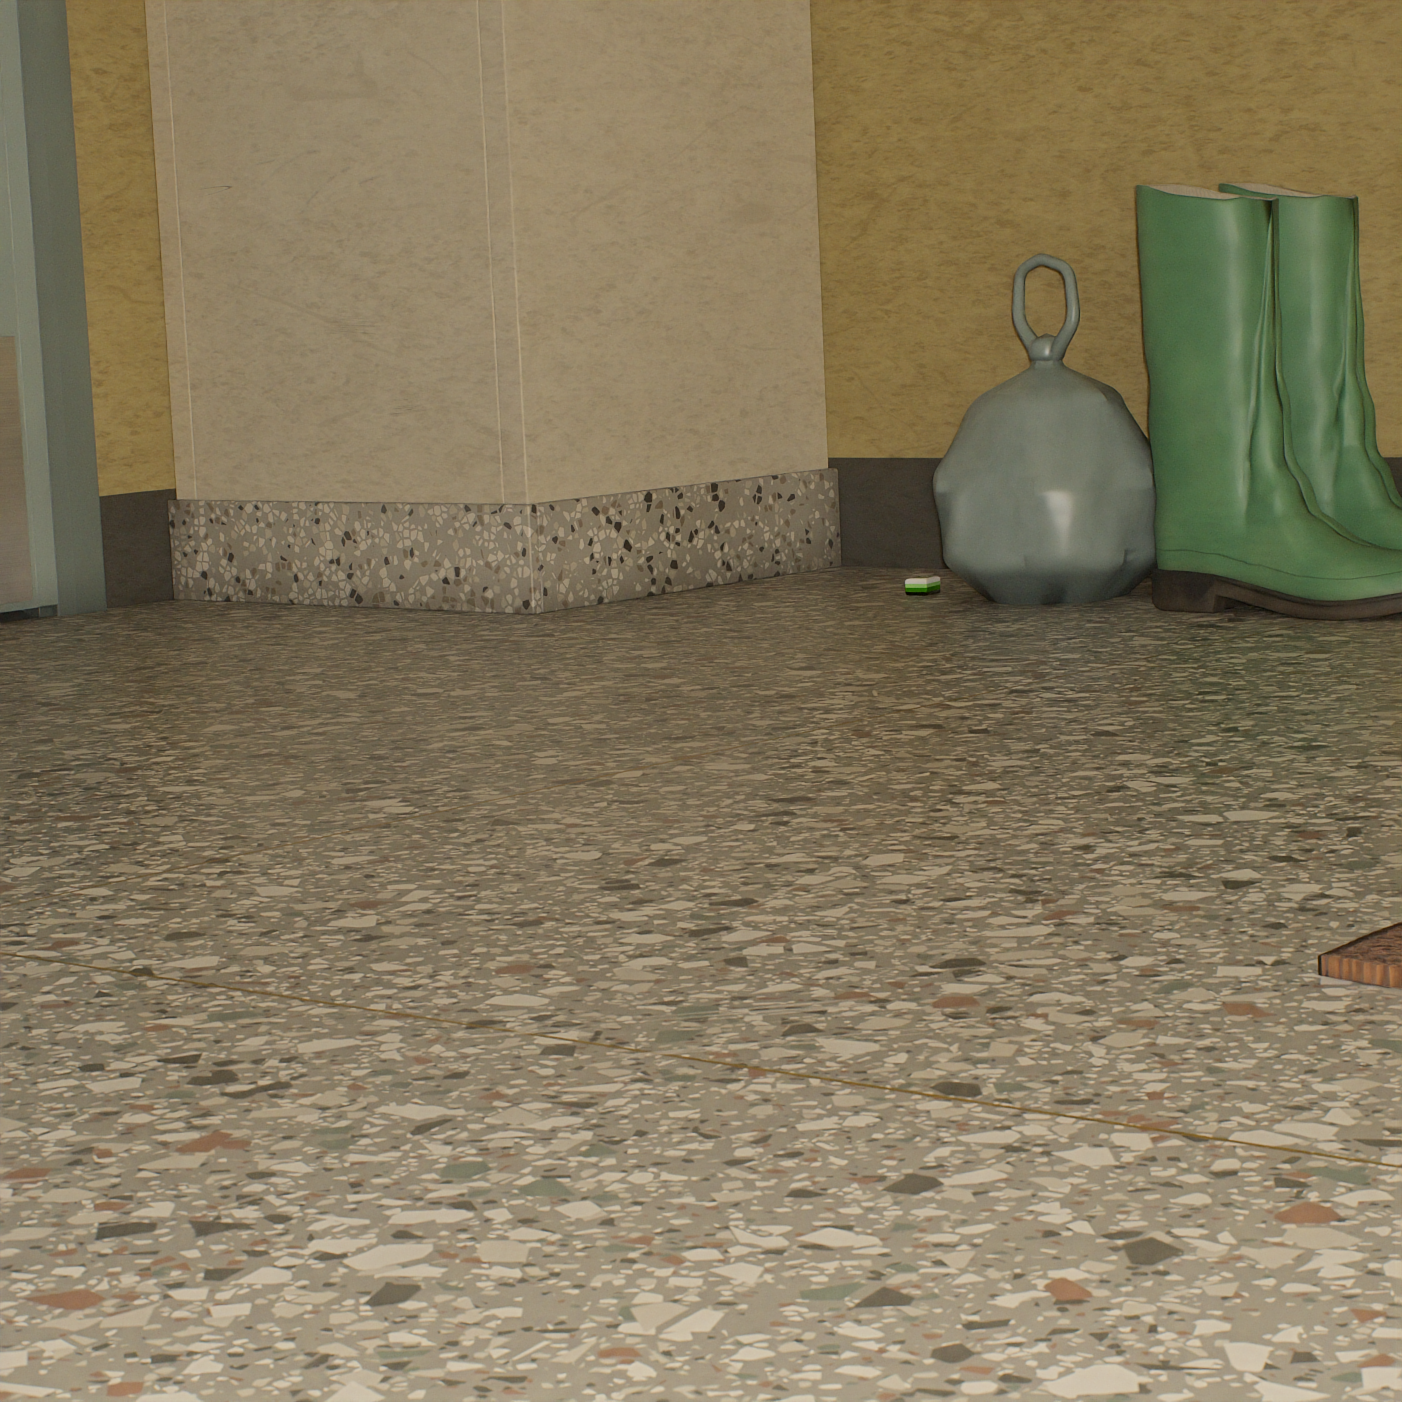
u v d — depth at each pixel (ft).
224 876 5.552
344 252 10.118
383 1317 3.122
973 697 7.427
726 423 10.456
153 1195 3.585
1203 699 7.220
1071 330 9.377
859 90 10.609
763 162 10.540
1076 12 10.051
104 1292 3.241
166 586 10.746
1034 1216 3.358
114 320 10.527
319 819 6.111
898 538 10.732
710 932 4.891
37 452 10.250
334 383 10.217
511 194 9.647
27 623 10.180
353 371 10.157
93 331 10.464
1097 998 4.338
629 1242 3.330
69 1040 4.362
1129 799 5.926
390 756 6.900
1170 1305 3.053
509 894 5.270
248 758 6.966
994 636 8.631
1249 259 8.786
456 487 9.936
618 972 4.636
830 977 4.541
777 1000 4.412
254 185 10.336
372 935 4.984
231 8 10.303
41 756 7.142
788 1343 2.993
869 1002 4.375
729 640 8.819
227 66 10.348
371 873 5.517
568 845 5.706
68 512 10.370
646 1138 3.731
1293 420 9.185
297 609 10.242
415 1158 3.690
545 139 9.745
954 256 10.452
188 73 10.466
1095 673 7.761
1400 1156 3.519
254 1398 2.908
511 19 9.610
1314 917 4.802
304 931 5.039
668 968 4.648
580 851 5.640
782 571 10.648
